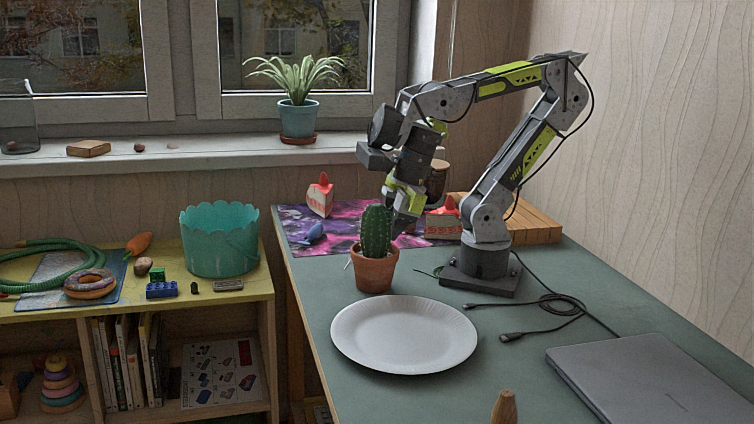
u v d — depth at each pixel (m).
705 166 0.986
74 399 1.334
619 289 1.119
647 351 0.887
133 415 1.328
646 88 1.111
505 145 1.089
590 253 1.275
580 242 1.352
